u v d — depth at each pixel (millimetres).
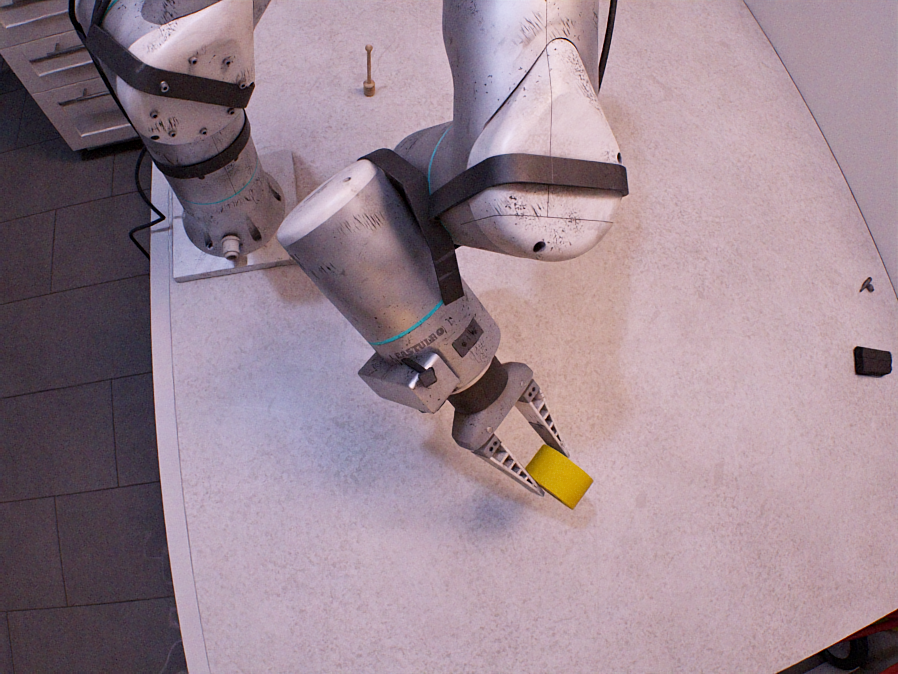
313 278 412
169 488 673
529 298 808
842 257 904
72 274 1480
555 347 788
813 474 762
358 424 725
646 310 822
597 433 752
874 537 736
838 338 846
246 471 690
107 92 1291
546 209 302
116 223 1546
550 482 536
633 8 1056
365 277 394
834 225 926
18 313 1422
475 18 297
